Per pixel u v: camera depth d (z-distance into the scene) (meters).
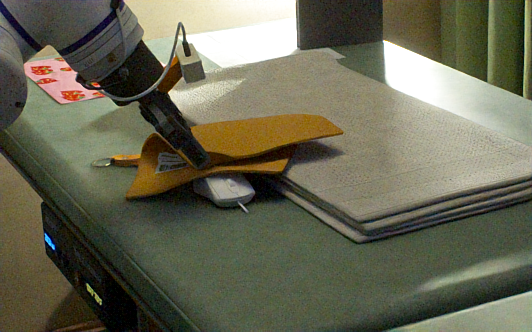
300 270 1.414
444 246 1.458
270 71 2.088
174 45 1.546
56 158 1.808
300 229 1.523
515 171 1.610
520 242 1.459
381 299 1.338
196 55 1.553
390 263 1.421
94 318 2.691
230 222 1.553
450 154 1.687
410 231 1.503
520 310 1.301
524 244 1.453
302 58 2.129
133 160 1.750
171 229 1.540
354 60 2.212
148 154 1.725
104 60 1.511
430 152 1.697
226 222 1.553
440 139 1.744
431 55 2.872
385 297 1.342
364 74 2.129
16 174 2.524
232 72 2.076
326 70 2.084
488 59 2.614
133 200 1.636
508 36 2.573
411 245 1.465
